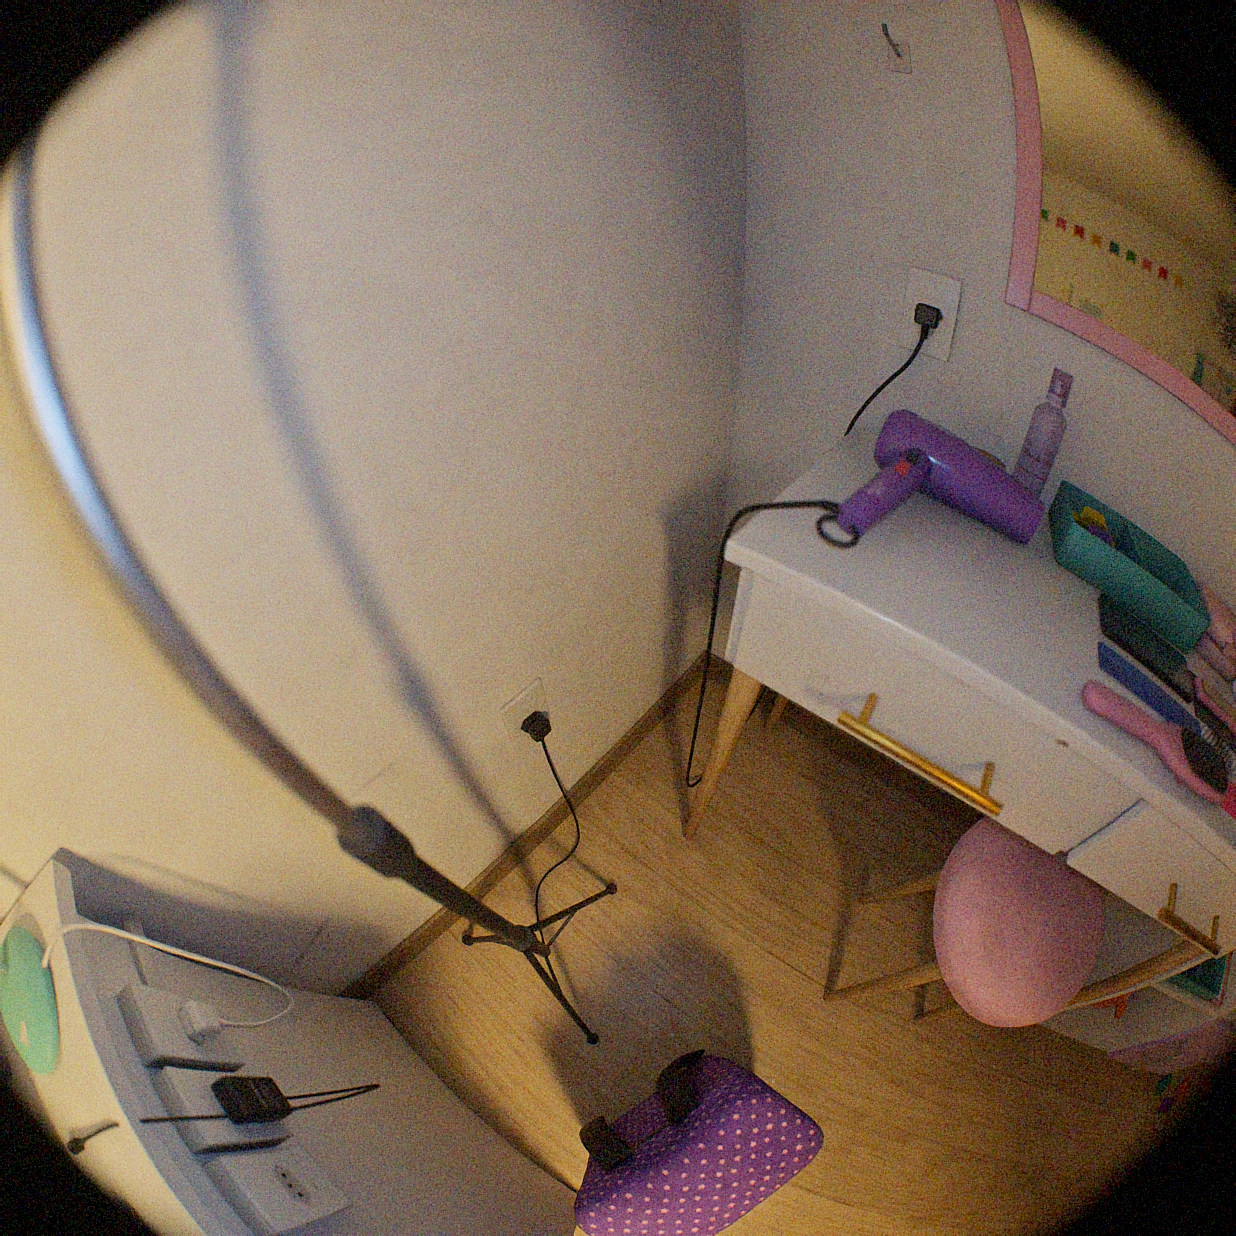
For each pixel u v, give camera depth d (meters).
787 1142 0.252
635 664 0.877
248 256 0.170
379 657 0.419
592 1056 0.593
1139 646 0.249
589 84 0.236
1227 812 0.112
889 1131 0.383
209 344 0.184
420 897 0.662
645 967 0.717
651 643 0.889
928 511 0.414
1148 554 0.320
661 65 0.254
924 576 0.339
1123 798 0.198
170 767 0.266
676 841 0.901
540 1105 0.518
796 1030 0.594
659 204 0.387
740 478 0.809
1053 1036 0.388
